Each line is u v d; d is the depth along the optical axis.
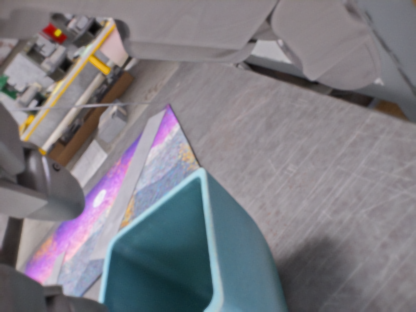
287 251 0.241
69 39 3.487
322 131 0.280
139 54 0.056
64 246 0.531
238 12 0.053
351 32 0.066
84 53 2.765
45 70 2.826
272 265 0.211
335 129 0.271
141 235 0.229
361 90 0.377
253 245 0.196
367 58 0.078
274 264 0.222
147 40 0.051
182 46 0.058
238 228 0.191
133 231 0.227
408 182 0.206
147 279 0.234
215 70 0.498
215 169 0.360
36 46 2.749
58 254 0.531
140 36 0.050
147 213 0.219
